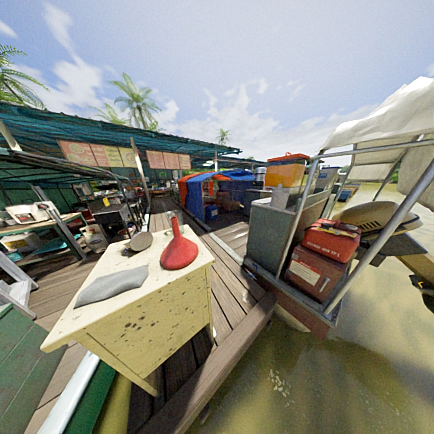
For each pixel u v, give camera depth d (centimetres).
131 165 397.4
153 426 35.6
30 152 538.0
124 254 32.9
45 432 34.7
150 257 31.3
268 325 79.4
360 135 39.1
